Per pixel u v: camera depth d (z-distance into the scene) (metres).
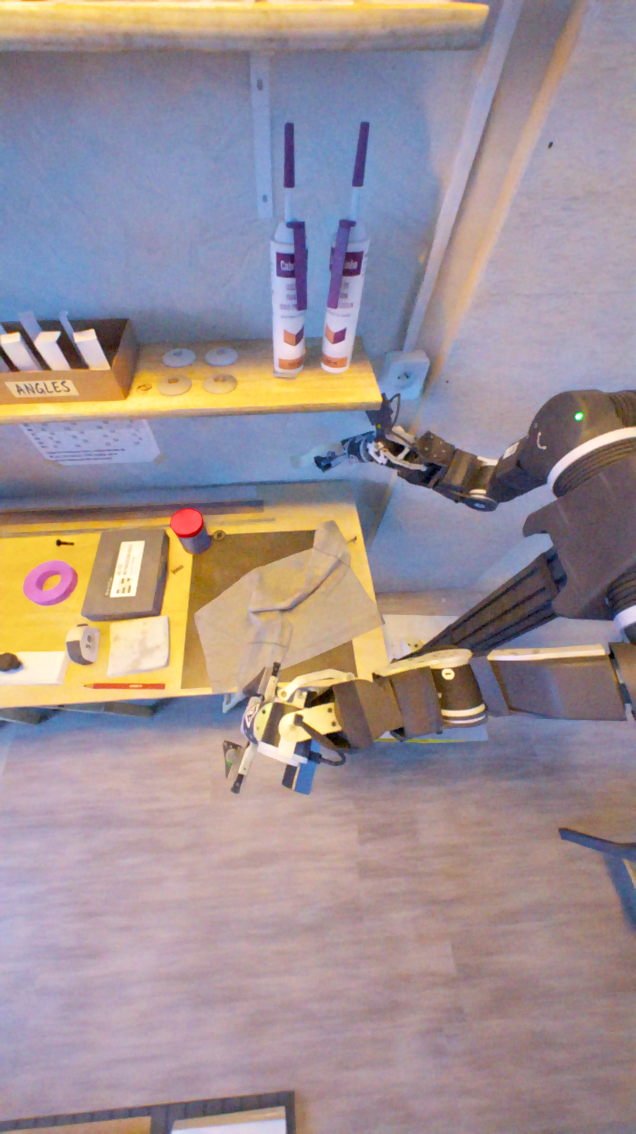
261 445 0.844
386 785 1.222
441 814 1.179
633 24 0.344
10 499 0.909
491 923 1.043
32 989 0.974
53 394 0.514
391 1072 0.900
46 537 0.853
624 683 0.295
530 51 0.379
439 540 1.216
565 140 0.409
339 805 1.192
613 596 0.326
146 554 0.773
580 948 1.016
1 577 0.795
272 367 0.577
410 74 0.387
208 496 0.917
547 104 0.390
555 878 1.095
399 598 1.592
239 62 0.374
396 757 1.266
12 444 0.795
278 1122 0.839
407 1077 0.896
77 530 0.859
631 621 0.303
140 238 0.495
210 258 0.520
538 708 0.335
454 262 0.543
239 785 0.425
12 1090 0.885
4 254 0.501
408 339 0.633
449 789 1.216
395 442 0.625
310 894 1.076
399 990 0.973
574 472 0.373
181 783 1.224
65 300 0.555
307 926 1.039
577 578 0.357
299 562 0.810
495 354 0.634
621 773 1.241
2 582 0.789
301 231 0.407
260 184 0.453
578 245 0.498
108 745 1.285
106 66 0.371
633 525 0.299
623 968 0.996
